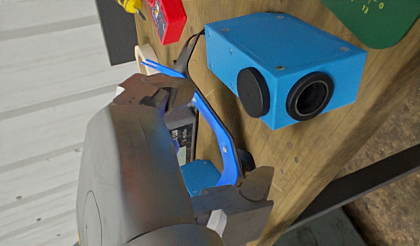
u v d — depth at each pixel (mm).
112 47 720
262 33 186
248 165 348
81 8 696
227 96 348
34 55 736
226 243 174
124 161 138
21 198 1158
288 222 359
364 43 159
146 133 155
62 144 1021
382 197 1441
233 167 341
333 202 560
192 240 117
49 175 1122
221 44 188
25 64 741
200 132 491
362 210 1592
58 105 861
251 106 164
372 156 1420
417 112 1158
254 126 308
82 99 880
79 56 785
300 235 1477
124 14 668
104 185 136
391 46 148
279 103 153
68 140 1019
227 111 361
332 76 159
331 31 180
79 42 759
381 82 161
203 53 375
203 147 501
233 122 355
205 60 376
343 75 163
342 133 198
